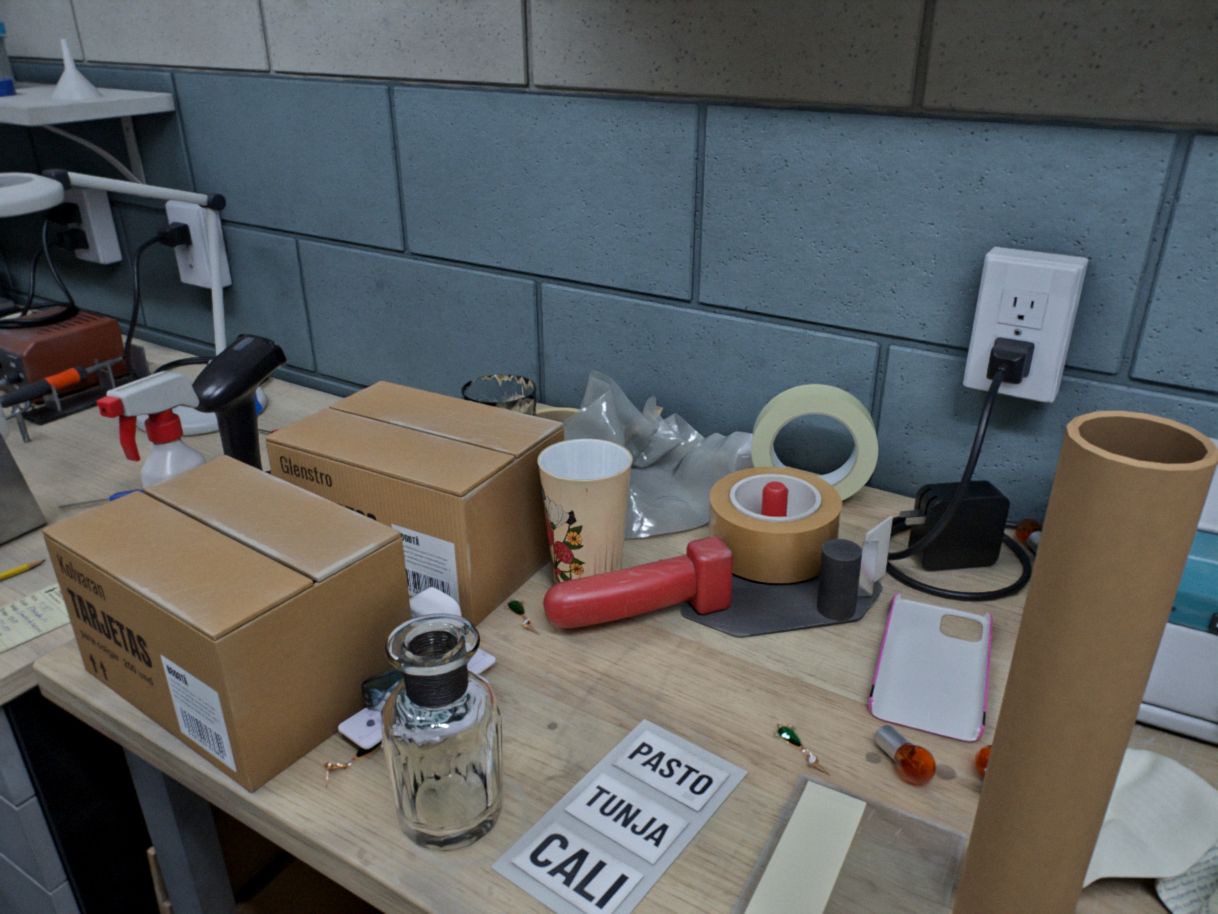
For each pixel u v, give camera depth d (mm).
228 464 714
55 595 888
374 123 1106
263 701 565
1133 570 256
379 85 1083
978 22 734
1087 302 770
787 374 940
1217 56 664
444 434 762
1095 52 701
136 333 1556
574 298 1046
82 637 658
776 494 777
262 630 550
